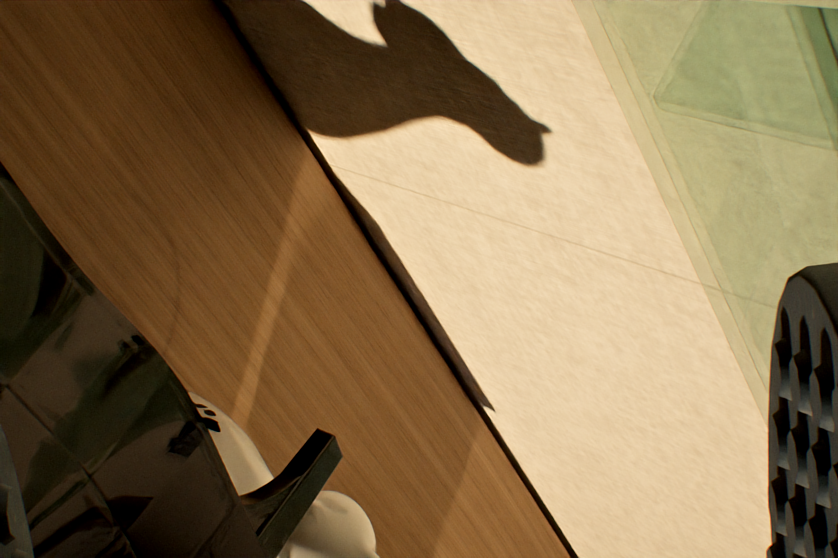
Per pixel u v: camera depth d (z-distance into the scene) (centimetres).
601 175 45.7
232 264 54.9
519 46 43.2
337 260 58.6
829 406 8.3
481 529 67.9
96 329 35.9
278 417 57.9
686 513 61.2
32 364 35.2
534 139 46.6
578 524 70.2
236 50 53.4
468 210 53.1
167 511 36.3
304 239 57.2
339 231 58.4
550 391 60.5
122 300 51.8
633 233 47.1
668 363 52.2
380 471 62.5
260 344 56.6
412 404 63.1
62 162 49.2
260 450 57.5
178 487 36.5
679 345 50.7
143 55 50.6
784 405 9.6
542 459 66.8
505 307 57.2
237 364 56.0
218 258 54.4
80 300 36.1
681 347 50.7
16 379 35.0
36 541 34.0
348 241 58.9
